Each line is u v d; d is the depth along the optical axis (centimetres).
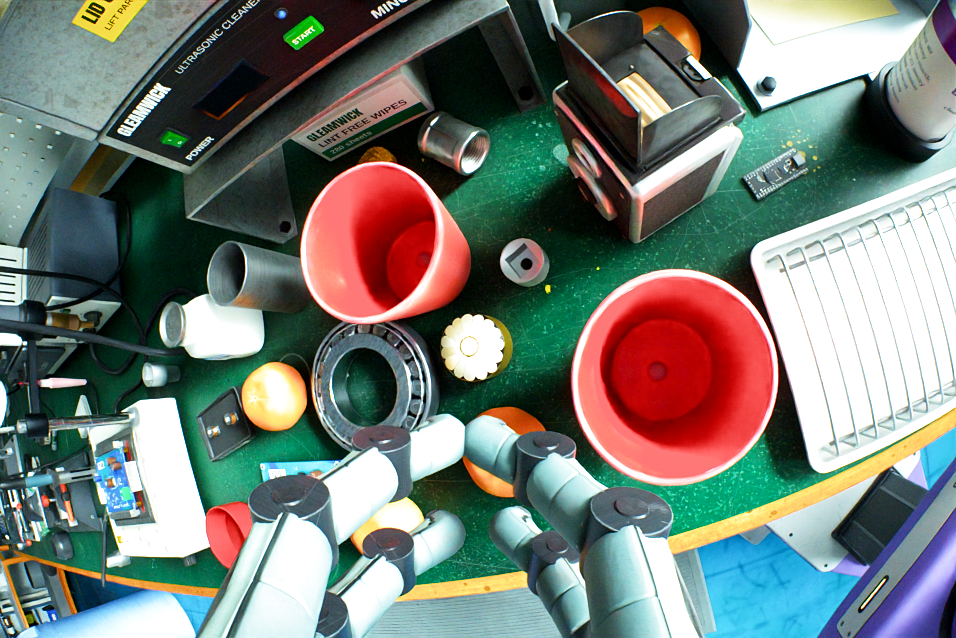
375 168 26.6
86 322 36.2
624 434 23.8
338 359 34.8
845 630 21.6
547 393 31.2
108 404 54.3
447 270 26.8
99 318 50.3
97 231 50.8
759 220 26.6
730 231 27.3
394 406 32.7
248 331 38.9
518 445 10.9
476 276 33.7
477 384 33.1
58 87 15.3
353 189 28.6
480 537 32.2
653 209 22.7
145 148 23.7
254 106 25.1
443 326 34.4
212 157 29.5
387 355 33.2
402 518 30.3
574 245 31.2
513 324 32.5
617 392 28.6
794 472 24.5
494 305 33.1
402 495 10.8
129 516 38.3
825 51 24.0
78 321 34.8
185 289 45.8
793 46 25.0
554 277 31.6
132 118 20.7
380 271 35.0
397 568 11.0
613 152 19.5
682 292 21.8
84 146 53.0
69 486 52.0
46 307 40.3
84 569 61.8
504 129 33.7
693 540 26.6
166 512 38.2
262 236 38.3
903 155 21.7
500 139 33.8
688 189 22.7
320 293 27.5
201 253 46.3
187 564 39.9
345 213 30.0
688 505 27.0
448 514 13.4
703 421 24.2
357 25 22.0
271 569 5.8
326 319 38.5
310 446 38.4
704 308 22.6
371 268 34.0
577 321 30.8
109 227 53.2
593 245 30.7
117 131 20.9
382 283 34.8
